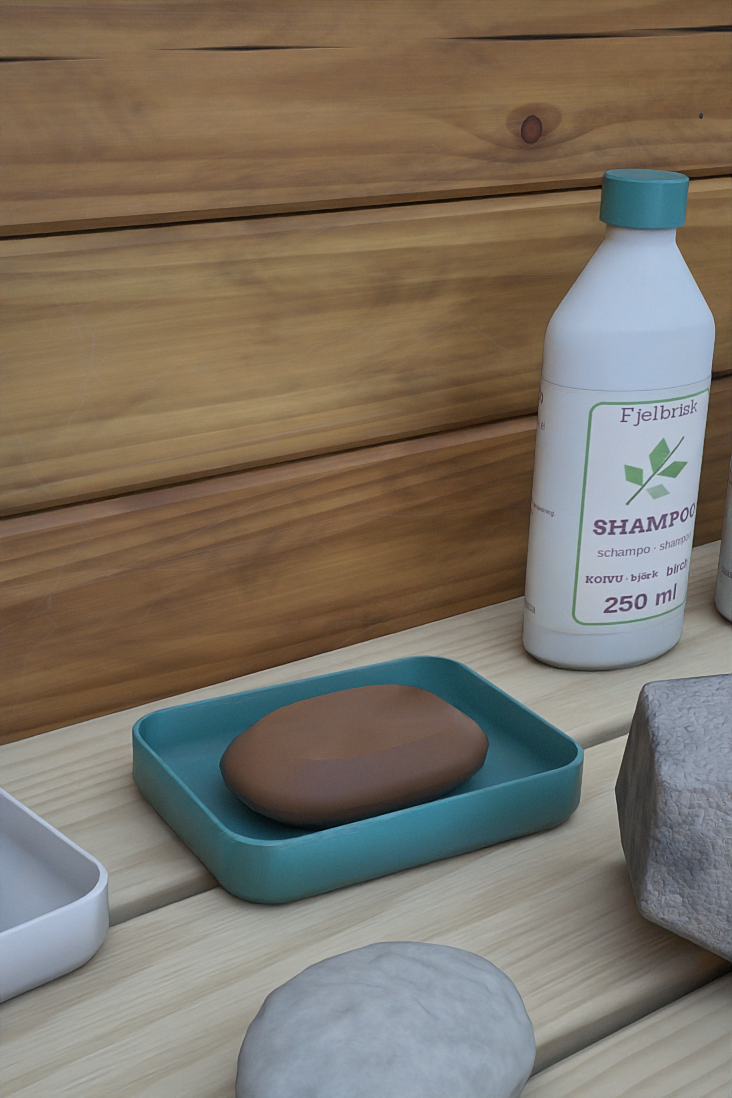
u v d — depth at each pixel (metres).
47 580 0.552
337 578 0.634
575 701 0.588
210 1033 0.404
